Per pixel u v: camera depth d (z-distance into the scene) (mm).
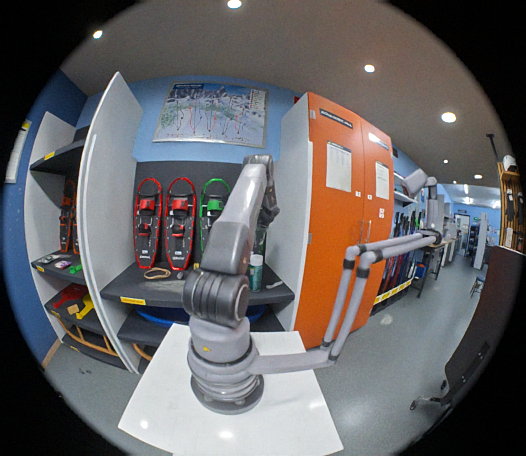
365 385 606
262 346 499
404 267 1545
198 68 791
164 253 1055
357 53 479
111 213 656
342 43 434
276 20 338
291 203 871
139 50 348
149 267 901
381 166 994
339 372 801
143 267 886
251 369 237
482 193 1406
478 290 918
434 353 551
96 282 480
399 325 1169
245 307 259
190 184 1017
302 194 759
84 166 390
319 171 829
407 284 1695
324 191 856
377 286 1190
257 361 258
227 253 259
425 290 1763
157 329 708
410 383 421
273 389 309
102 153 471
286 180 931
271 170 426
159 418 131
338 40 418
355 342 1104
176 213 925
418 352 685
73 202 681
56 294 458
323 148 817
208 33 421
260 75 953
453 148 884
